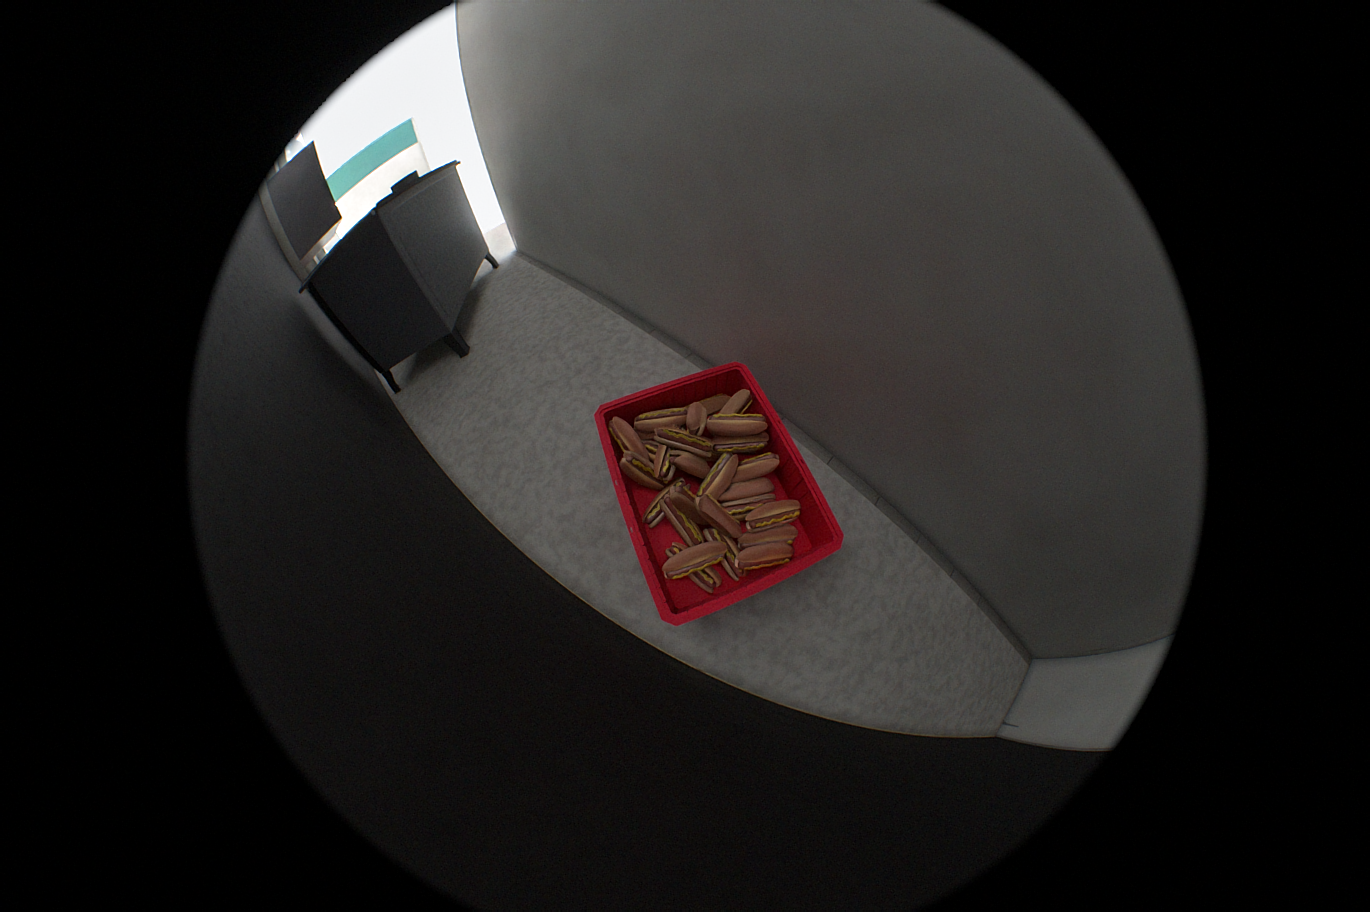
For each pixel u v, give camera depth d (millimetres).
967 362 361
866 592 680
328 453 202
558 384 972
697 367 997
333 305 439
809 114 225
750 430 730
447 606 236
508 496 794
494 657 219
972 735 376
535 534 749
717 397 854
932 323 374
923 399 490
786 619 662
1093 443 175
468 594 301
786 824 113
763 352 773
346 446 274
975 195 163
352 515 187
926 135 142
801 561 590
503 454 855
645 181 547
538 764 113
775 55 139
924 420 519
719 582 673
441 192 663
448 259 862
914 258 320
